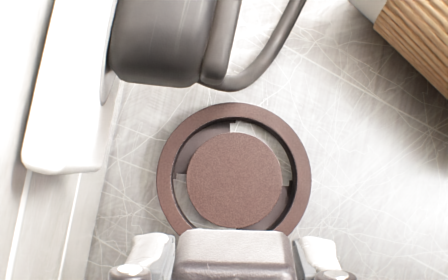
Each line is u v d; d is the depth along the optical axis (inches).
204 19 7.83
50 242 10.15
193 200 15.42
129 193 15.88
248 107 15.53
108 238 15.83
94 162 9.06
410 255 16.10
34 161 6.77
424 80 16.20
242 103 15.53
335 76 16.12
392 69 16.17
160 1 7.75
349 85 16.13
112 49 7.83
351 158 16.09
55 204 9.93
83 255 14.66
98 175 14.45
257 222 15.87
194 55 7.87
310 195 16.04
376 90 16.15
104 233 15.83
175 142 15.45
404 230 16.10
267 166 15.50
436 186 16.16
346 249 16.04
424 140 16.17
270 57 15.64
